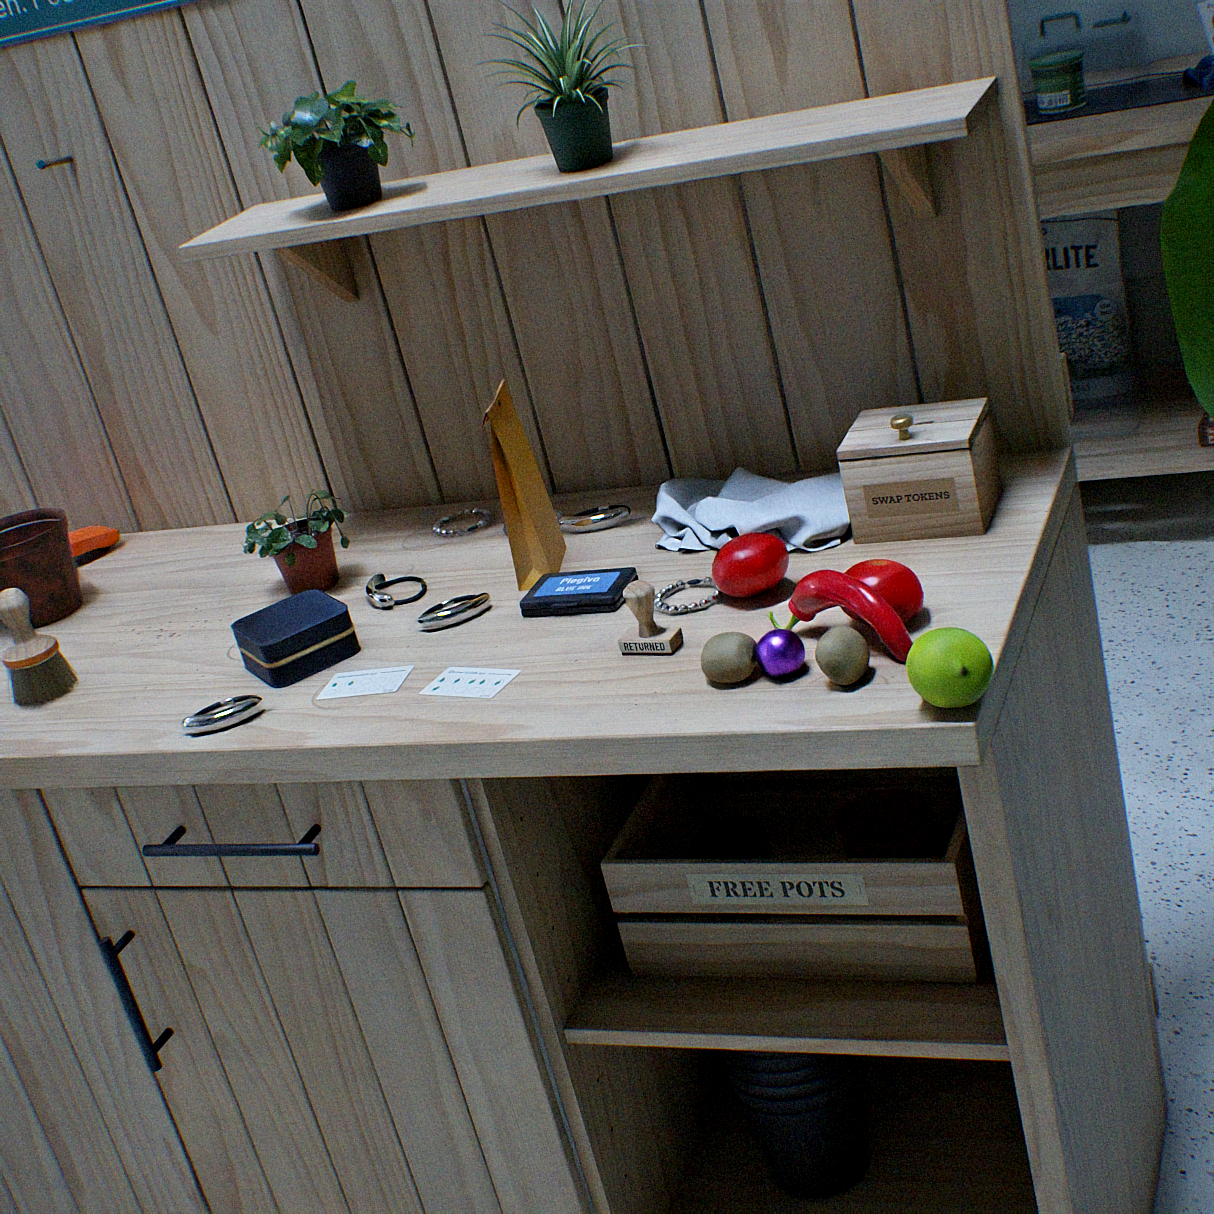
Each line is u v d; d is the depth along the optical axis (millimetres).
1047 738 1726
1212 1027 2396
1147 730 3097
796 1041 1765
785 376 2020
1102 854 1961
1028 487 1869
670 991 1877
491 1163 1939
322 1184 2048
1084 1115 1778
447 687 1755
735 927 1839
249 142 2117
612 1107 1961
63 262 2279
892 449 1780
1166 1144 2227
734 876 1810
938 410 1838
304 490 2310
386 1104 1955
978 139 1837
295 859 1839
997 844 1552
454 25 1970
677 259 2002
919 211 1873
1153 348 4077
